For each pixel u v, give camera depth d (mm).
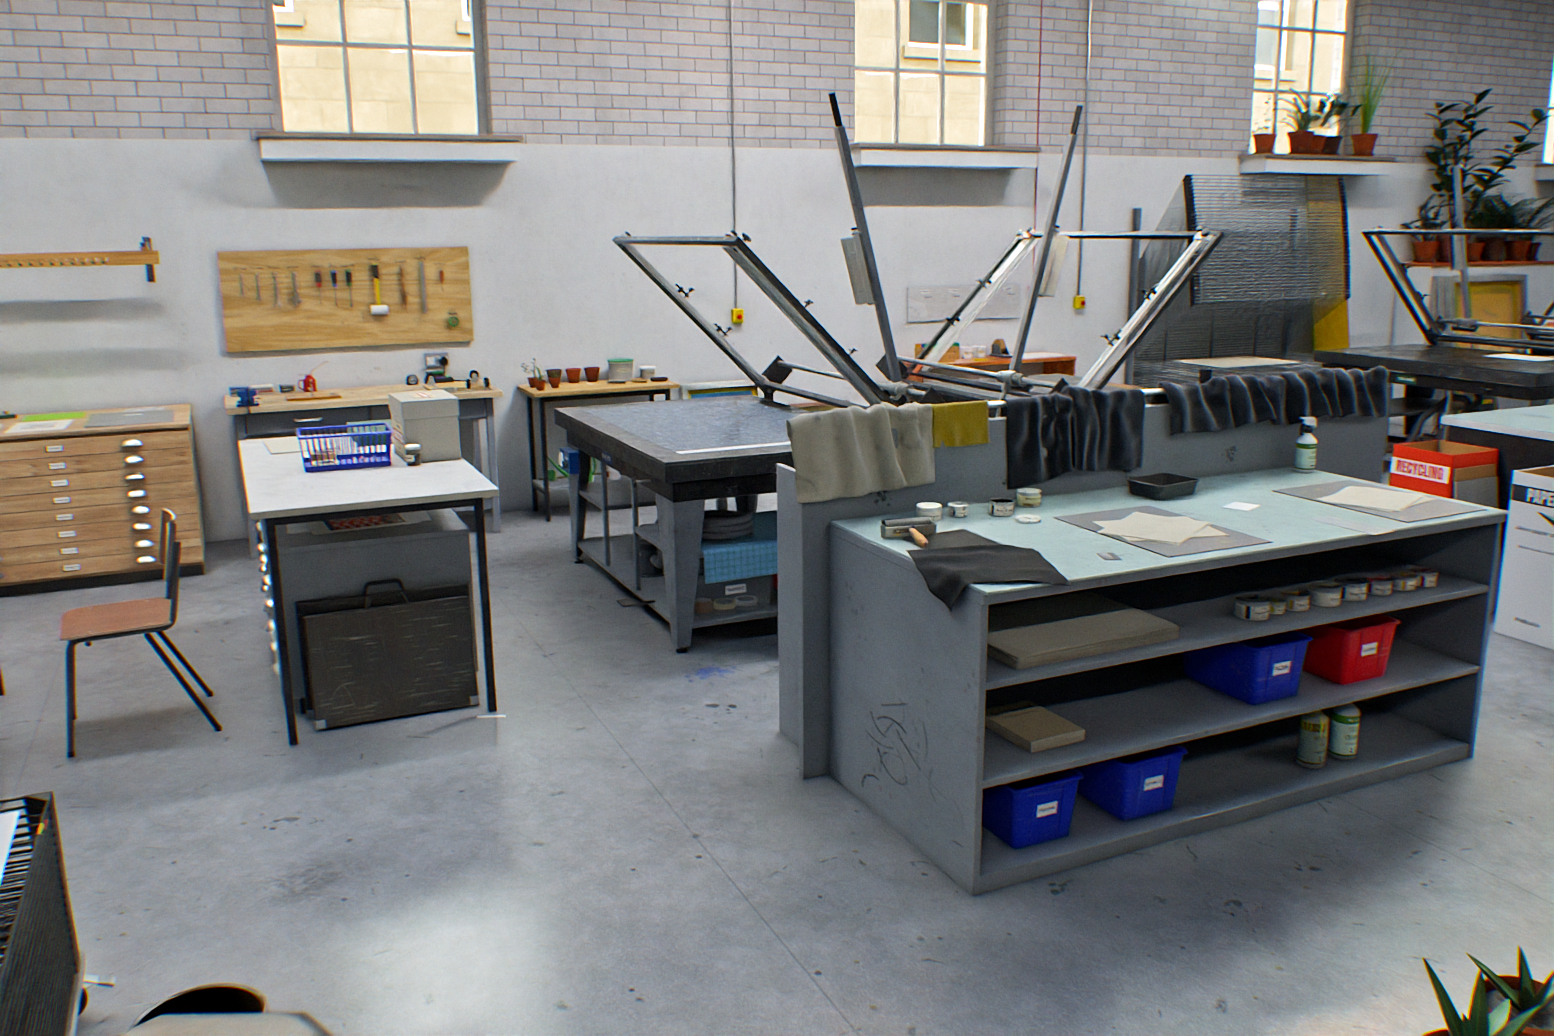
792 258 8794
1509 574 5515
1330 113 10107
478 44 7774
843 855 3681
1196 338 10415
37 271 6877
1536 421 5928
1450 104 11234
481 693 5009
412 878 3569
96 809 4008
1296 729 4421
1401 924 3268
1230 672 3945
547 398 7809
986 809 3691
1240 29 10057
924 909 3382
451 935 3276
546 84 7844
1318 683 4071
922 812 3661
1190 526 3872
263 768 4315
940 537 3804
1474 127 11424
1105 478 4487
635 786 4155
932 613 3492
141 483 6532
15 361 6918
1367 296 11262
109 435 6931
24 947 2289
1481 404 9584
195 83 7021
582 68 7918
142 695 5012
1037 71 9332
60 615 6088
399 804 4036
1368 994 2971
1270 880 3504
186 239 7161
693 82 8240
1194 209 9435
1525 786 4061
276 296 7368
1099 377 10149
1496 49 11349
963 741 3407
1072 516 4045
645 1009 2956
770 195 8630
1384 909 3343
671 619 5478
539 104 7851
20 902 2318
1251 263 10007
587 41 7897
